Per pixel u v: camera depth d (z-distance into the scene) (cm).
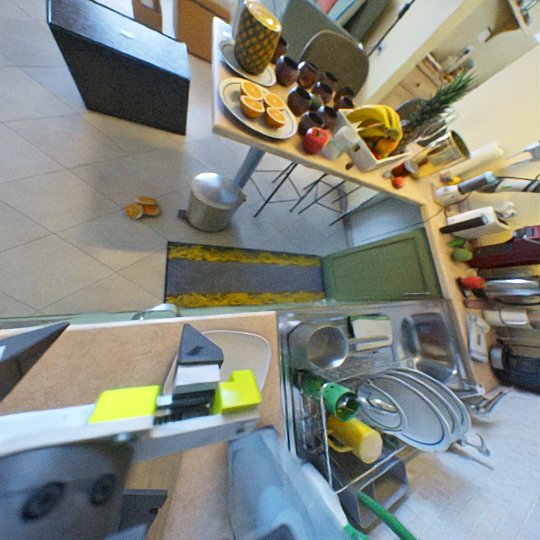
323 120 67.7
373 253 129.2
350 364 55.7
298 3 161.0
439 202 107.3
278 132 60.2
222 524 32.4
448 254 99.0
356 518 36.7
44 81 112.1
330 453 46.1
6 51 107.1
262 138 57.5
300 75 69.7
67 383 28.0
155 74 104.0
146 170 126.7
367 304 66.1
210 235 136.4
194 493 31.6
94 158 114.6
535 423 65.1
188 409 11.0
